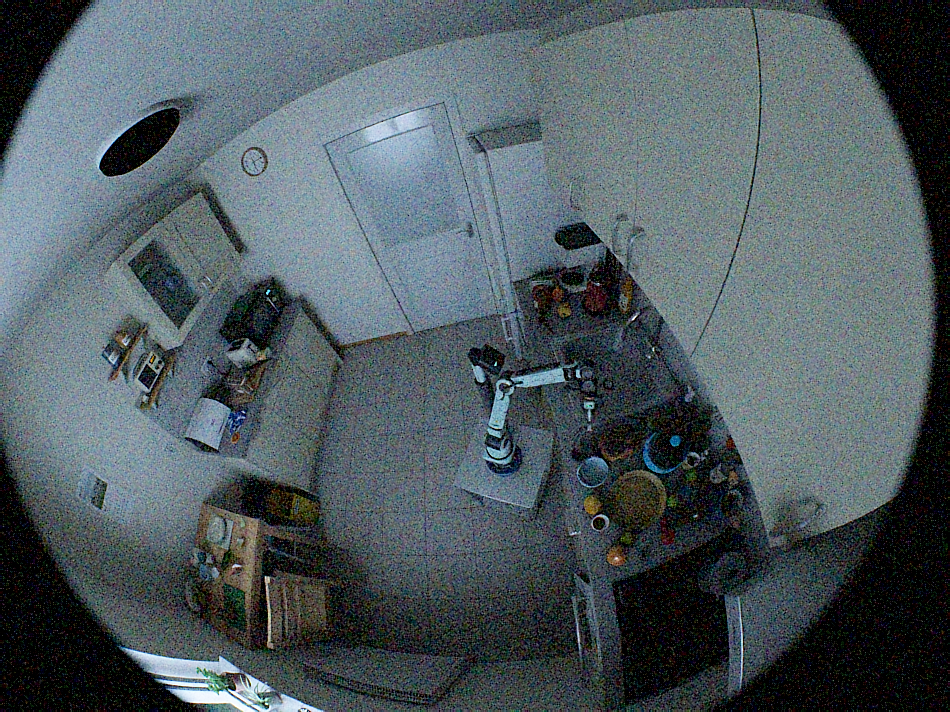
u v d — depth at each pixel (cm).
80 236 49.1
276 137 162.9
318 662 52.9
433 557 144.7
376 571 140.4
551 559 127.8
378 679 48.8
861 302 9.4
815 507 11.0
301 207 204.1
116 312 97.7
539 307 156.4
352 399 260.7
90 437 56.5
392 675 54.5
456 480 121.9
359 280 257.3
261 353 186.7
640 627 40.4
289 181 188.0
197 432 130.7
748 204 28.3
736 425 36.8
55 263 35.6
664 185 49.9
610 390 131.0
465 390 240.2
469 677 62.7
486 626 101.6
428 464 198.4
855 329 10.5
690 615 34.7
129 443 85.0
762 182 23.4
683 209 46.0
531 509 106.8
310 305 272.6
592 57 53.2
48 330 40.4
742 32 12.1
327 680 41.8
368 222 220.3
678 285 55.0
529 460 120.7
